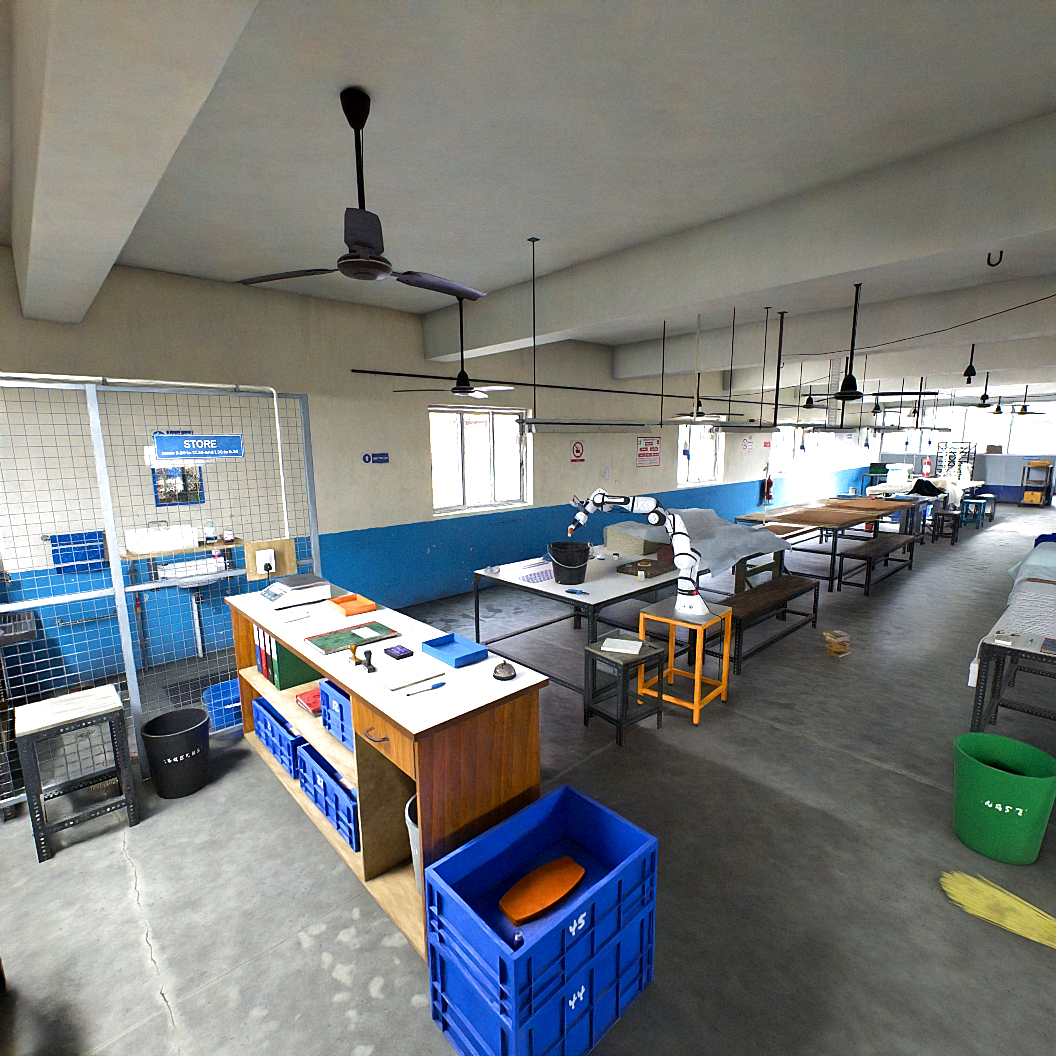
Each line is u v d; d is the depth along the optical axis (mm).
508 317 4745
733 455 10485
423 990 1803
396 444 5671
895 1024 1683
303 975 1858
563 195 2951
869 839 2455
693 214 3220
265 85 2015
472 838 1860
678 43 1823
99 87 1309
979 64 1943
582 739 3299
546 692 3916
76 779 2754
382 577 5745
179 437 2883
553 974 1465
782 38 1806
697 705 3400
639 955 1749
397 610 5850
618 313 3910
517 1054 1381
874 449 16141
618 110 2192
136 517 4249
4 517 3747
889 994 1773
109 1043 1654
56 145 1560
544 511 7238
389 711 1757
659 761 3065
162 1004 1767
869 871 2275
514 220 3280
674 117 2244
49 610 3965
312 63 1900
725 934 1994
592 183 2816
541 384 6934
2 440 3696
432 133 2341
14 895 2201
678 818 2604
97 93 1331
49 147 1570
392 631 2436
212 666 4437
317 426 5103
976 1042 1630
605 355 7683
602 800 2740
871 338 5474
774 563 6492
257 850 2430
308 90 2046
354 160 2559
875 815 2610
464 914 1478
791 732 3351
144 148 1581
